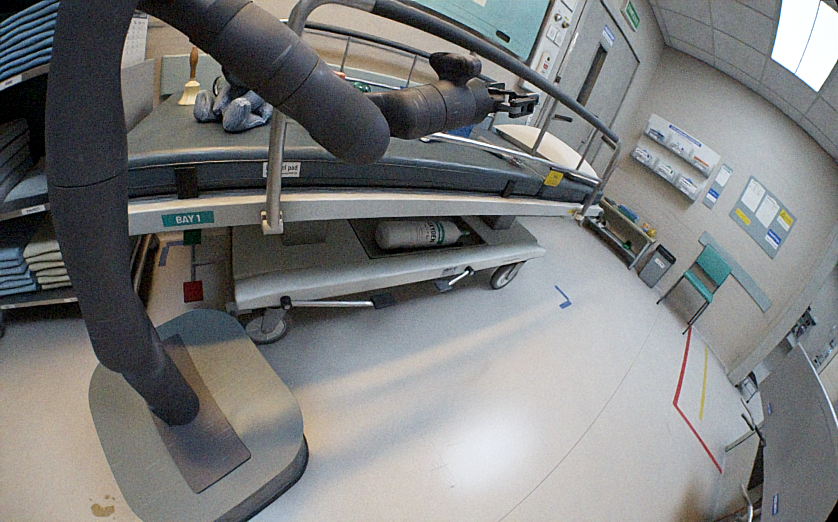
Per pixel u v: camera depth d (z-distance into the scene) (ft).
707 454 2.739
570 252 7.773
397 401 2.923
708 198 6.327
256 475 1.218
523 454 2.698
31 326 1.244
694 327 6.990
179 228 1.283
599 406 3.504
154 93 2.216
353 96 0.819
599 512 2.067
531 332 4.488
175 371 1.111
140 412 1.124
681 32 4.655
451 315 4.277
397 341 3.599
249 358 1.830
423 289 4.556
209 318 1.933
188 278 3.148
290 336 3.134
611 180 9.743
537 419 3.142
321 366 2.974
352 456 2.282
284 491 1.744
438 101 1.048
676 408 3.719
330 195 1.771
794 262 3.338
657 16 4.869
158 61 1.997
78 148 0.332
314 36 2.902
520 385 3.543
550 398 3.466
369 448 2.400
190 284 2.420
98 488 0.817
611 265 8.256
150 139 1.127
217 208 1.358
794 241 3.319
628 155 8.907
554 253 7.301
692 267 7.130
